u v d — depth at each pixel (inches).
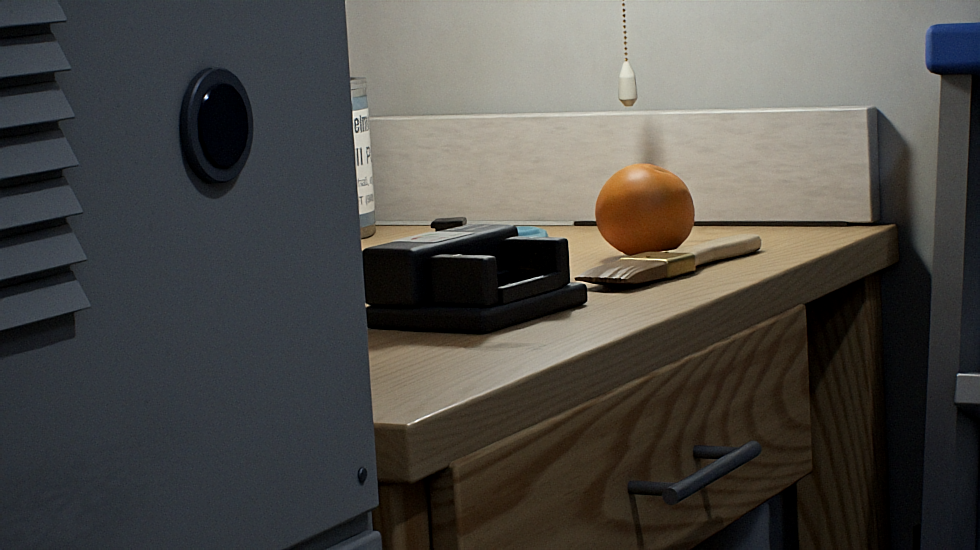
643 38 74.10
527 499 49.23
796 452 63.11
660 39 73.83
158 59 37.31
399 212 78.18
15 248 34.10
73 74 35.43
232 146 38.71
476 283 55.52
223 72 38.56
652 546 54.89
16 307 34.04
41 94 34.59
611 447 52.84
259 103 39.85
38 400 34.81
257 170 39.83
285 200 40.60
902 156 70.75
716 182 72.74
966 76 65.08
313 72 41.33
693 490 53.30
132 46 36.71
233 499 39.32
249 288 39.66
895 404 72.03
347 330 42.45
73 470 35.56
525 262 58.48
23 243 34.29
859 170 70.53
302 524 41.21
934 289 65.57
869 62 70.79
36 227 34.71
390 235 75.56
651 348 55.08
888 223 71.27
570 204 75.19
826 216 71.24
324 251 41.73
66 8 35.26
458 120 76.63
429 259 56.23
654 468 54.93
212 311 38.71
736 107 72.99
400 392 48.54
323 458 41.79
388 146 78.00
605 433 52.55
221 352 38.96
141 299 37.00
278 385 40.48
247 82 39.53
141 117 36.94
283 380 40.62
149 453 37.24
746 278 61.58
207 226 38.56
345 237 42.35
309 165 41.26
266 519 40.21
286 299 40.67
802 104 71.97
